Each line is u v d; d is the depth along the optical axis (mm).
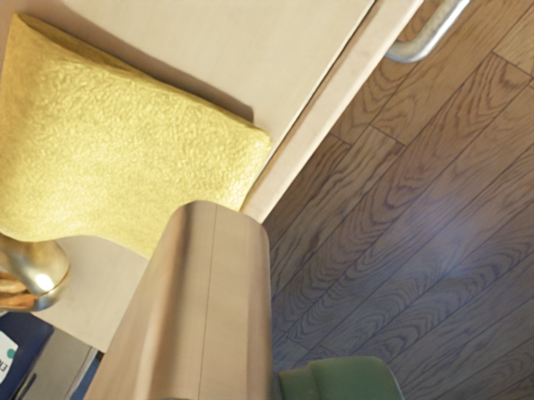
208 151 284
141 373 64
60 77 270
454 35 1129
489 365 1646
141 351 68
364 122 1297
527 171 1257
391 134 1296
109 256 367
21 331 802
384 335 1694
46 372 937
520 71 1134
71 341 859
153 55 269
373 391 68
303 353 1851
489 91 1175
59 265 359
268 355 70
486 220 1361
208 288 73
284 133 275
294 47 247
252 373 65
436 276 1505
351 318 1691
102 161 299
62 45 276
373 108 1270
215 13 248
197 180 297
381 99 1252
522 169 1257
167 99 272
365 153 1344
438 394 1785
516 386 1667
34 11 273
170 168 296
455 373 1706
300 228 1538
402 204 1400
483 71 1155
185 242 80
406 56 364
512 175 1273
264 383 66
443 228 1409
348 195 1430
